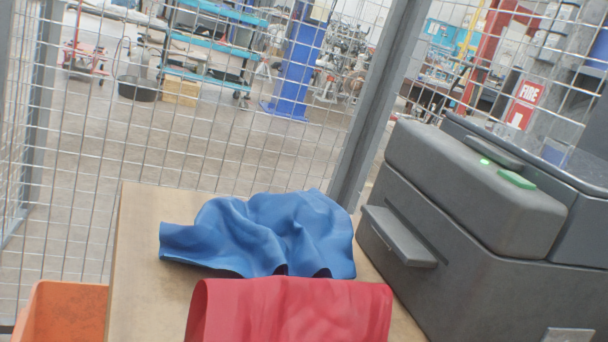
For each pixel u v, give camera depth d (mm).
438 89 4695
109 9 8145
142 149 3004
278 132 4357
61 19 1813
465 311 369
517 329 391
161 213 469
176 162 2974
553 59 2019
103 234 2003
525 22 2714
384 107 1285
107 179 2480
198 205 509
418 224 438
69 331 1240
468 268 371
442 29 10473
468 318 370
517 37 10593
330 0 4537
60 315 1215
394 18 1237
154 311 335
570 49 1988
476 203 374
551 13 2042
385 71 1284
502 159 413
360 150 1357
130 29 7398
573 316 408
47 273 1672
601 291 406
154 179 2651
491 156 426
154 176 2688
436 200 422
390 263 469
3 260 1663
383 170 509
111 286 358
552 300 390
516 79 2857
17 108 3009
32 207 1997
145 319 325
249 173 3177
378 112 1303
